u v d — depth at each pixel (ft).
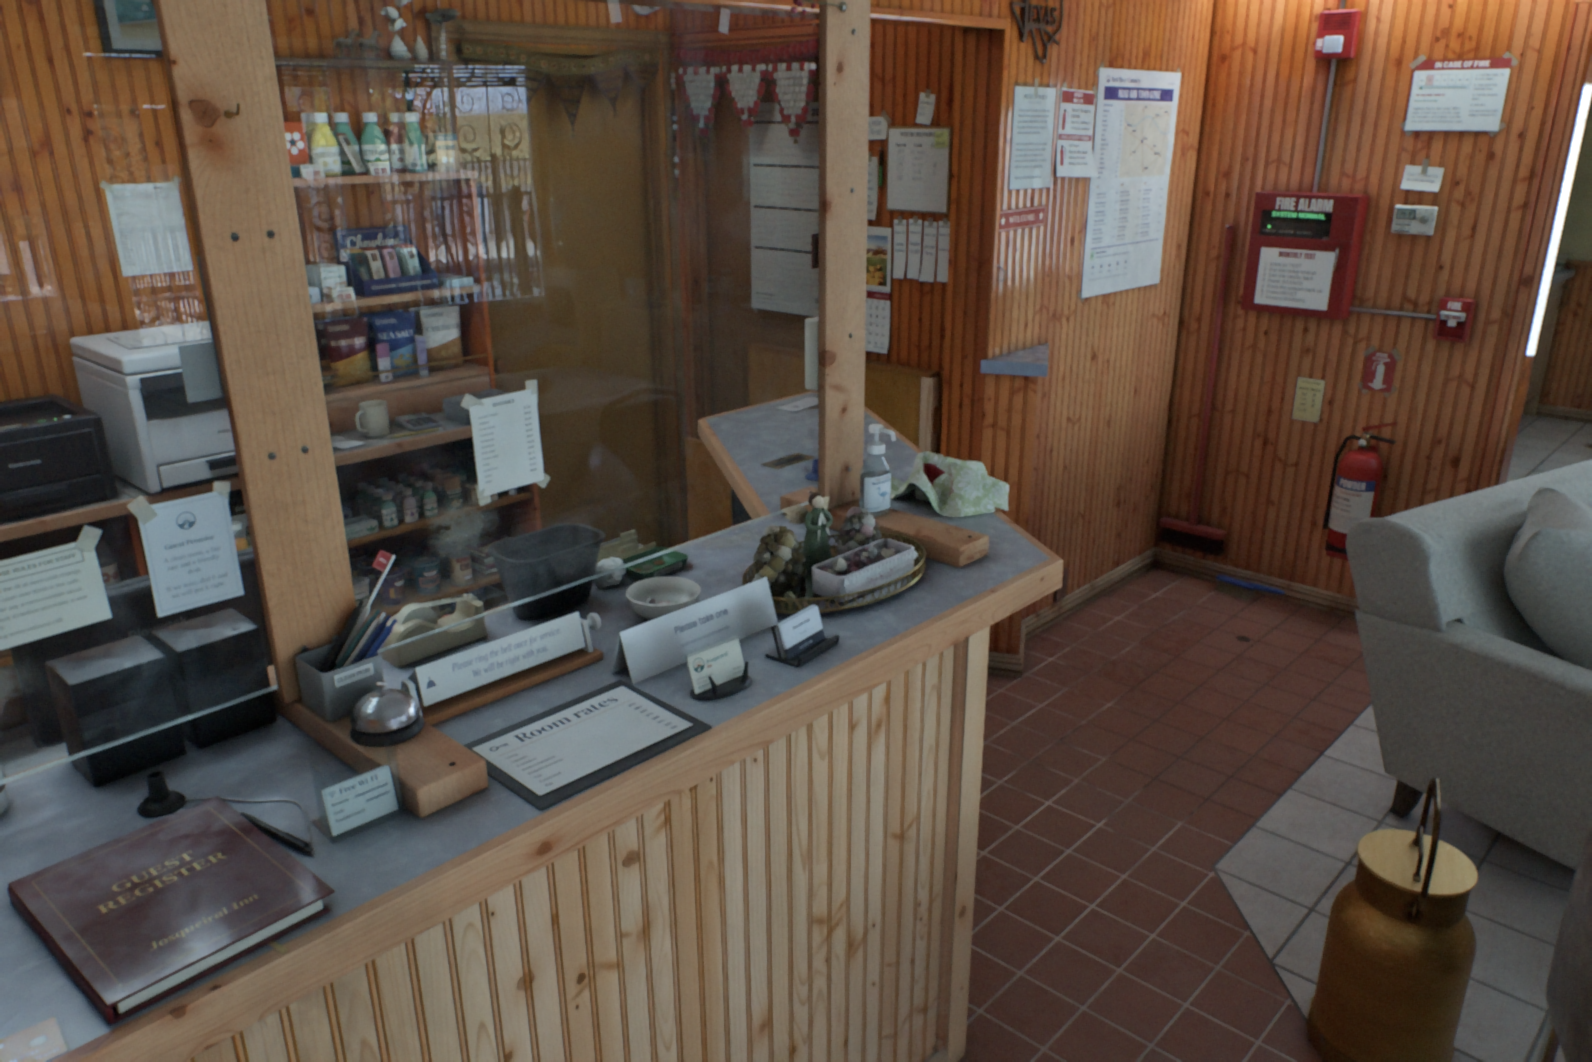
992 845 9.999
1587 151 22.266
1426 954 7.117
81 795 4.393
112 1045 3.215
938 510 7.402
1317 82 13.186
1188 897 9.326
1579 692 8.681
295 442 4.562
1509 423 12.751
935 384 12.565
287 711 4.900
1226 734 11.754
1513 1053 7.765
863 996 6.686
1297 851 9.892
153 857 3.914
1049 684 12.796
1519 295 12.329
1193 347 14.999
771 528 6.149
